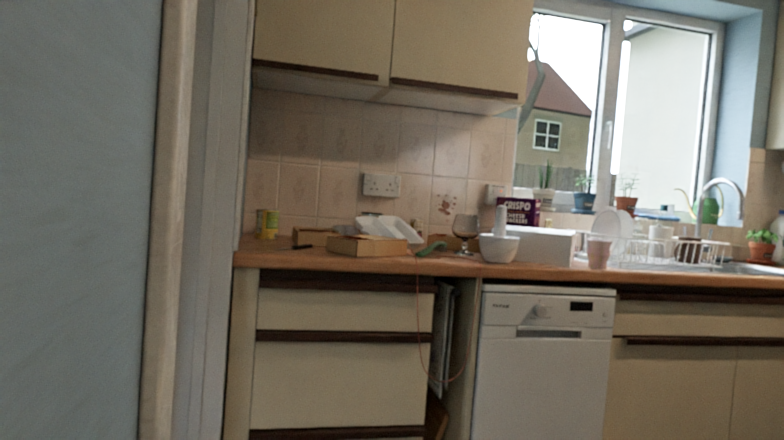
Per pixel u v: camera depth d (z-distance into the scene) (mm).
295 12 1685
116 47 238
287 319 1448
